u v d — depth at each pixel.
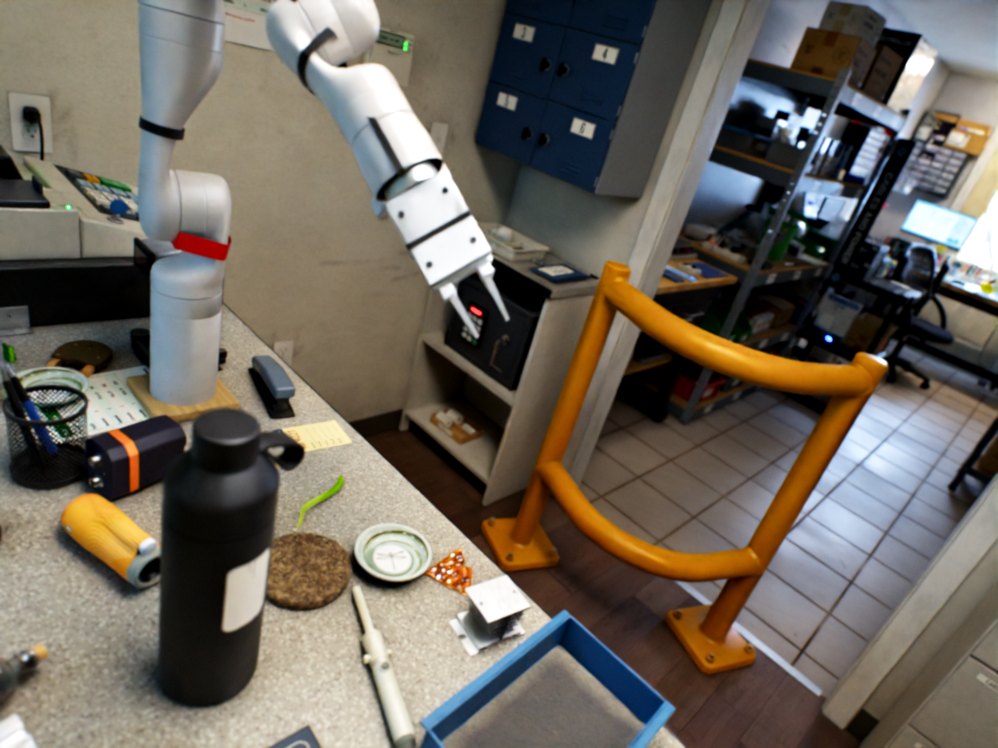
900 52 3.193
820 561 2.679
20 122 1.326
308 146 1.802
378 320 2.327
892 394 4.941
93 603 0.638
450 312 2.550
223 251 0.846
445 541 0.849
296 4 0.572
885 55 2.989
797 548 2.718
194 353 0.898
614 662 0.690
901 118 3.494
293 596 0.691
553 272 2.111
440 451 2.606
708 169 3.509
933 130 5.830
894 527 3.099
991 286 5.367
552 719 0.651
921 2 3.850
